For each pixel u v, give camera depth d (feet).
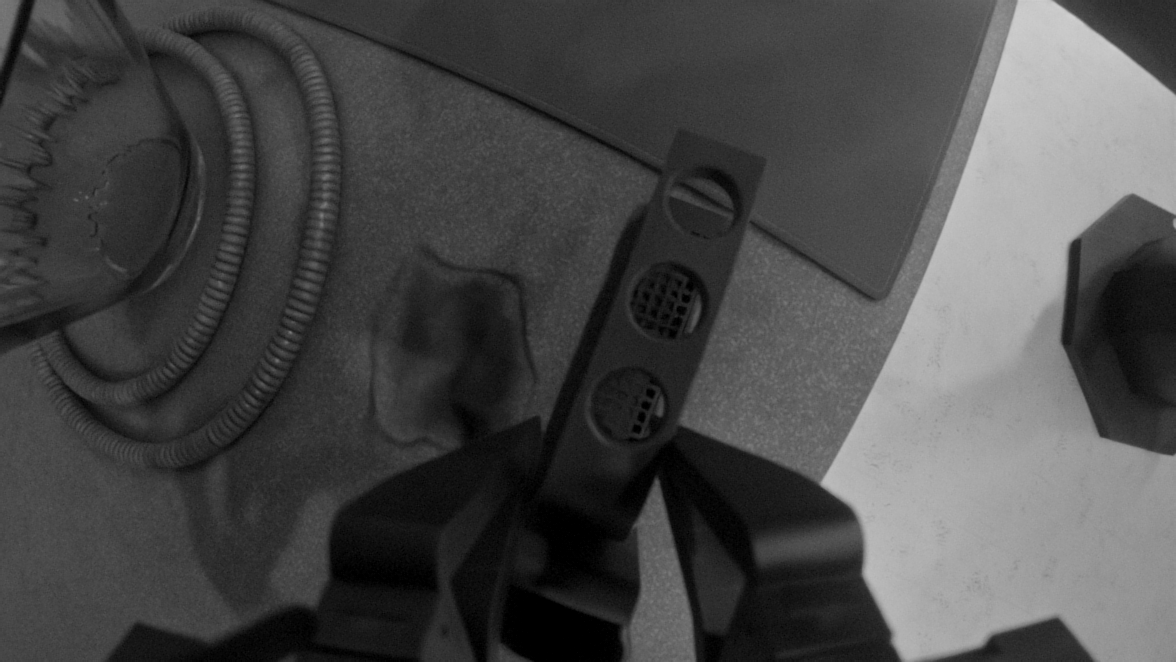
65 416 0.715
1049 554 0.865
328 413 0.729
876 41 0.701
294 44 0.727
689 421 0.694
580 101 0.724
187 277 0.765
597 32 0.730
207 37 0.804
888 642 0.181
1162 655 0.809
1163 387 0.752
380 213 0.743
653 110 0.716
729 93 0.710
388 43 0.755
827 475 0.920
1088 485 0.867
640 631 0.677
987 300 0.917
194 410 0.747
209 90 0.792
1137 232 0.866
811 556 0.214
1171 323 0.698
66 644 0.743
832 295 0.692
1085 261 0.874
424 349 0.722
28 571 0.761
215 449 0.700
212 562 0.728
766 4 0.717
